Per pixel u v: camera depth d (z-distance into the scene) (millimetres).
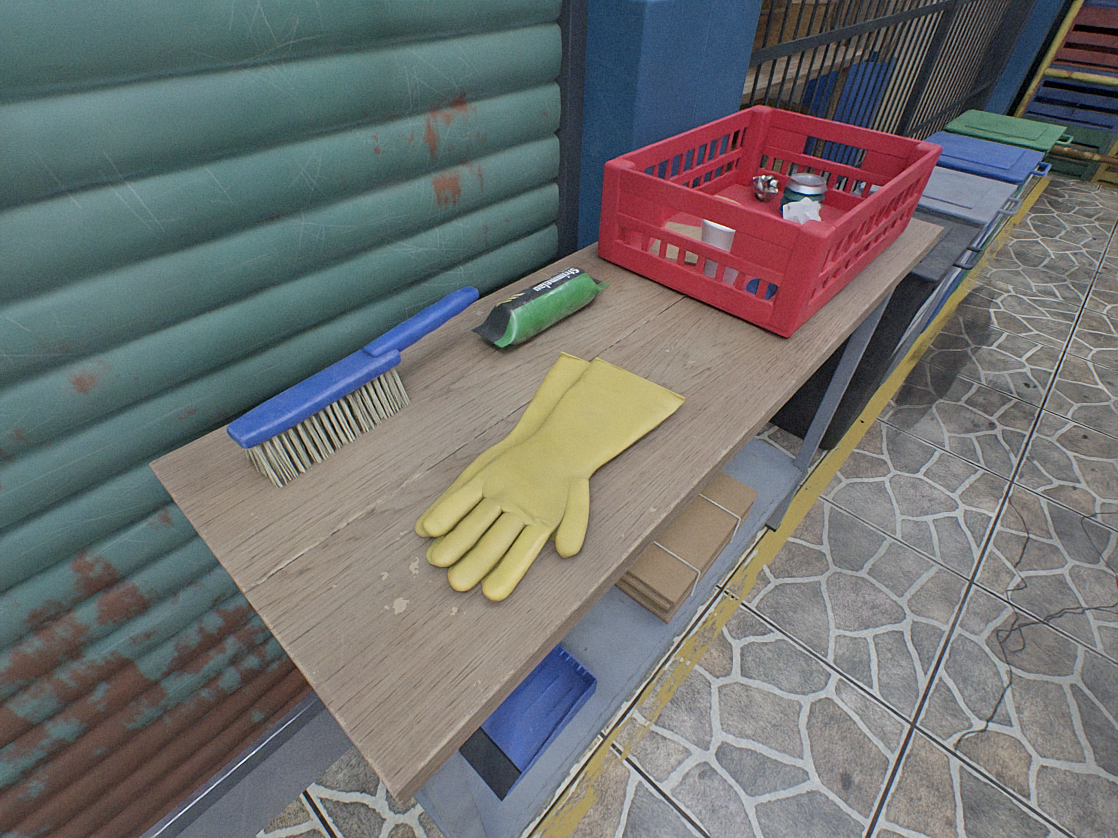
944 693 1197
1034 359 2110
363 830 995
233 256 609
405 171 716
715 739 1119
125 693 774
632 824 1012
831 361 1542
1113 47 3203
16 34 418
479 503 468
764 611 1325
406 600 416
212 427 696
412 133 697
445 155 748
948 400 1919
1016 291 2490
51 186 475
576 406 557
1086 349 2168
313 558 440
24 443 548
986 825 1025
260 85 552
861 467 1677
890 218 772
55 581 633
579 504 465
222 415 688
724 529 1094
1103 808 1049
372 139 663
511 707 917
